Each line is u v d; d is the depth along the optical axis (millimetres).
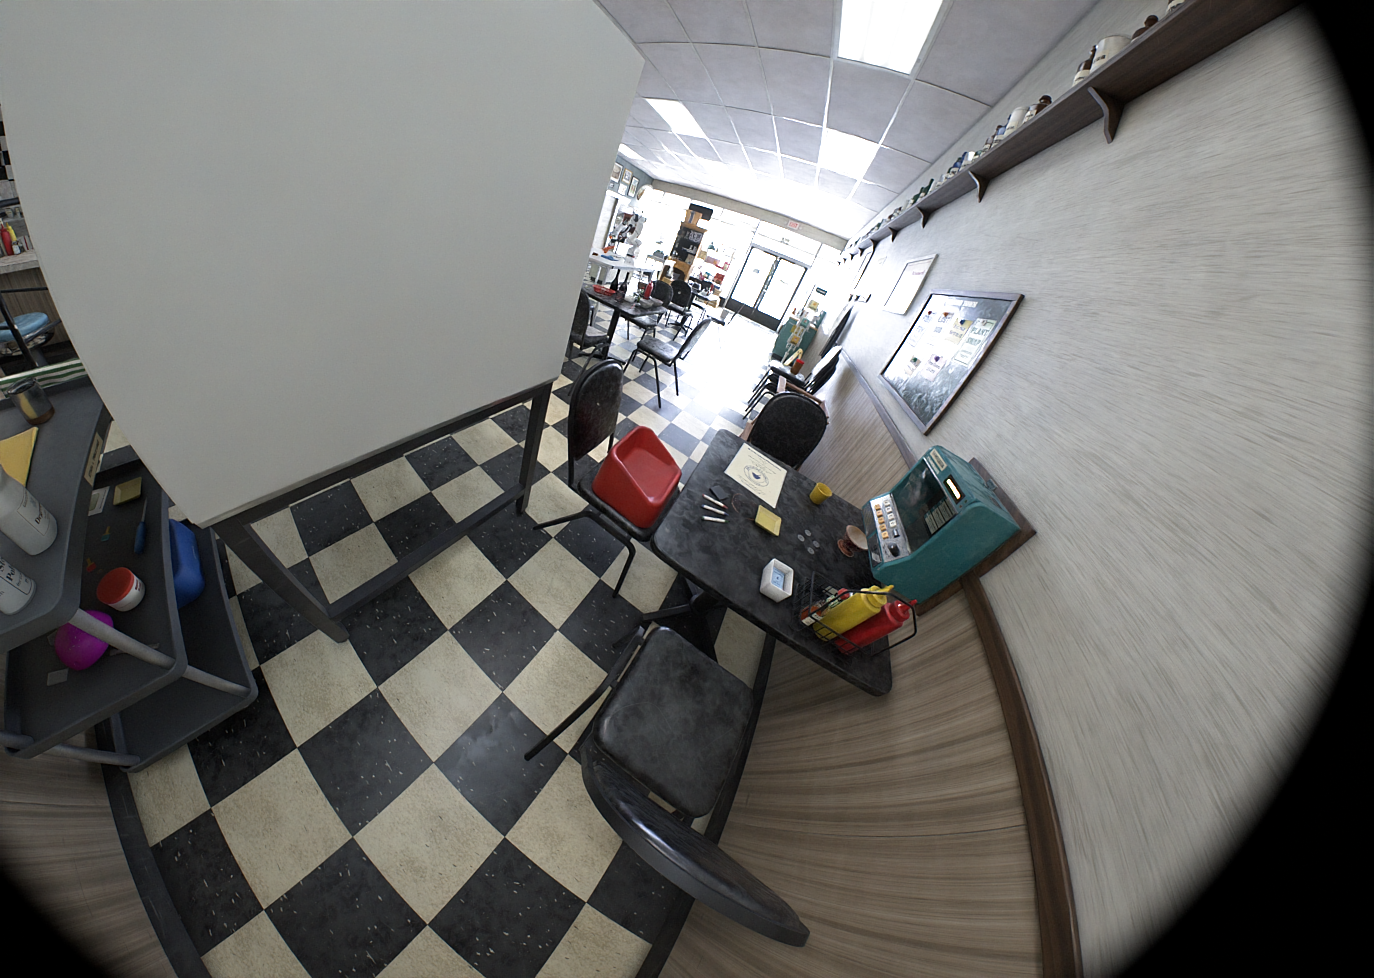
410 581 991
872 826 229
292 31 173
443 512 1302
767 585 627
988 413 649
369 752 492
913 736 319
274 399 359
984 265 904
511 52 382
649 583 1297
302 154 258
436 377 629
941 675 366
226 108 168
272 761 349
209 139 170
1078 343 389
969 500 460
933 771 233
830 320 4339
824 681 662
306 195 287
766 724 717
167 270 187
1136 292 244
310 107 236
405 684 694
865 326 2405
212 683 311
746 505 910
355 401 488
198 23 101
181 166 159
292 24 168
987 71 830
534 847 411
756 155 4060
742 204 7933
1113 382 278
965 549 460
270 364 337
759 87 2257
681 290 4335
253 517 386
